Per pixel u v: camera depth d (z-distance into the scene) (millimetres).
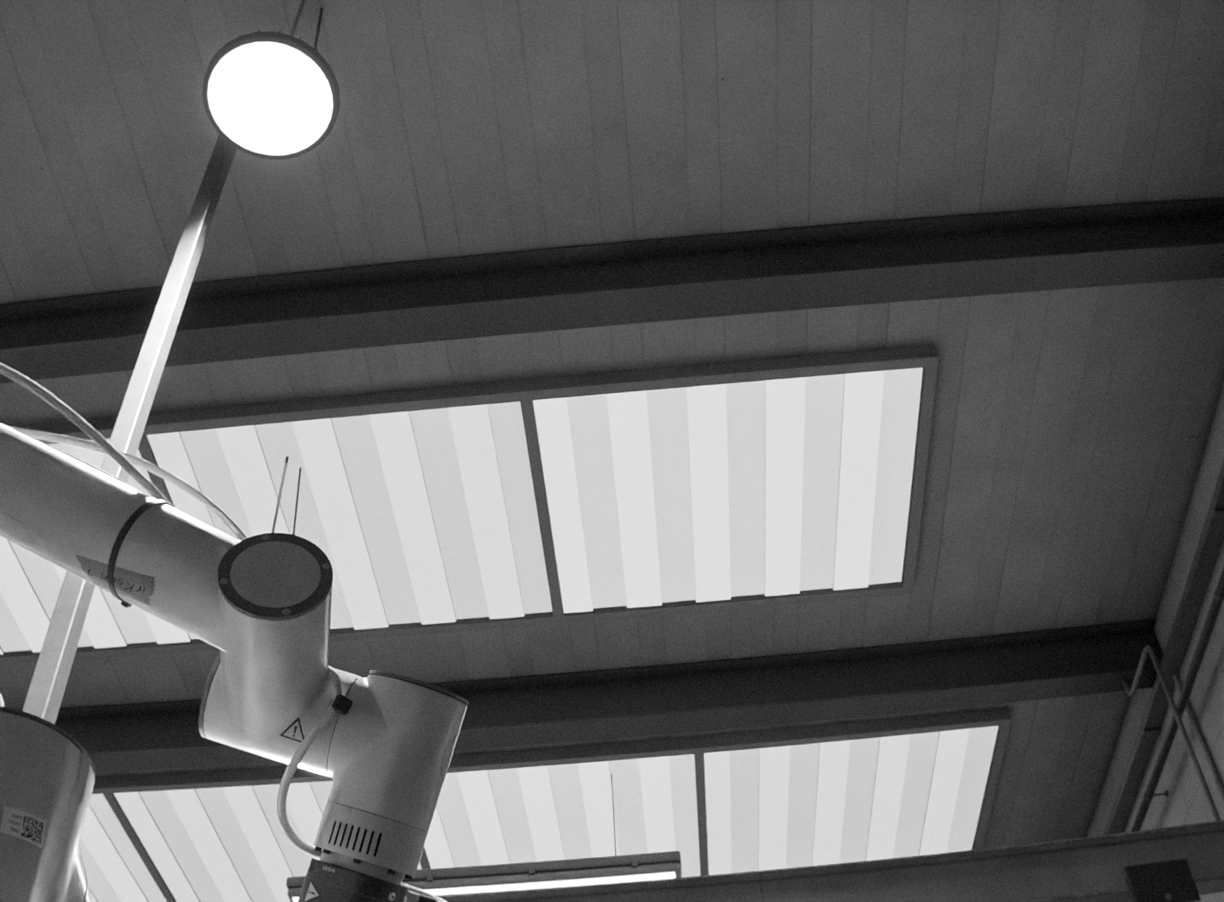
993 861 4074
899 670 5151
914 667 5156
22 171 3665
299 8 3283
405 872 975
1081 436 4501
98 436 977
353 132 3645
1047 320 4167
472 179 3761
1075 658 5118
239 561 934
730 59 3549
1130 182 3843
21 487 965
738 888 4084
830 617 5052
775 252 3920
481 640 5055
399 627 4913
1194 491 4685
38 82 3491
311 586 930
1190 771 4880
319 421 4262
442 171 3742
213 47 3458
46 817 771
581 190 3799
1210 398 4408
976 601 5035
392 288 3934
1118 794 5510
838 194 3840
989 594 5012
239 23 3416
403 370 4197
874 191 3839
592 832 5871
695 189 3814
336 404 4222
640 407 4279
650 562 4749
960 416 4417
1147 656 5093
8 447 983
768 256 3907
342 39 3463
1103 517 4763
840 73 3587
